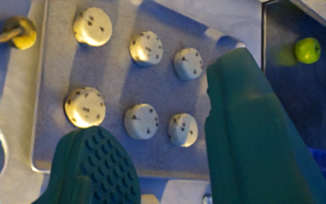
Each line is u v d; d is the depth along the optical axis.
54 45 0.685
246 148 0.082
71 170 0.110
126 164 0.134
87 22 0.701
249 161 0.079
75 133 0.124
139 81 0.809
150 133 0.774
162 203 0.819
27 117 0.640
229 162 0.083
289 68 1.241
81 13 0.707
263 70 1.144
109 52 0.765
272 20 1.201
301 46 1.249
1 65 0.620
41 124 0.653
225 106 0.095
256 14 1.143
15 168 0.618
